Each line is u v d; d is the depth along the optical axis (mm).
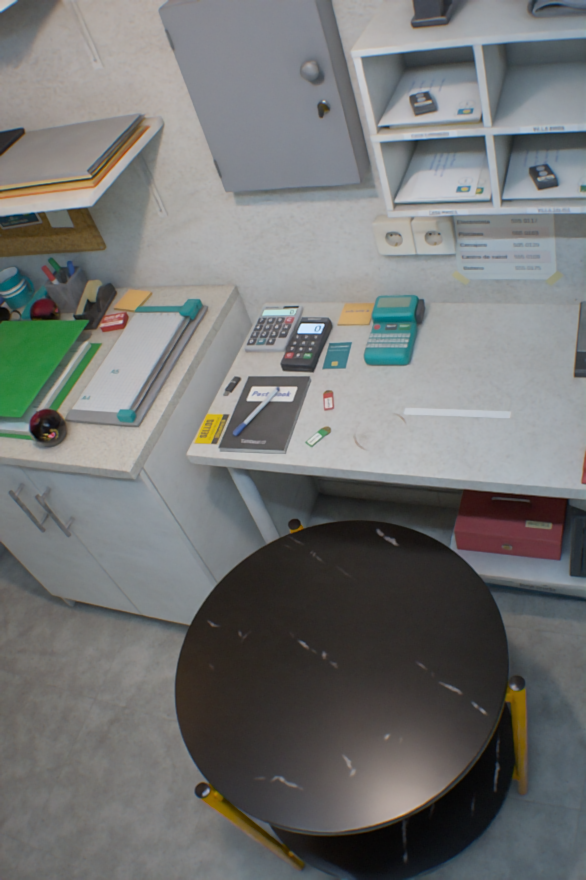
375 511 2339
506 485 1314
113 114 1573
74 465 1553
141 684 2127
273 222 1671
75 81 1534
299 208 1619
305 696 1291
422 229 1517
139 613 2168
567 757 1680
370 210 1565
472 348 1563
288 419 1545
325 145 1393
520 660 1884
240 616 1439
